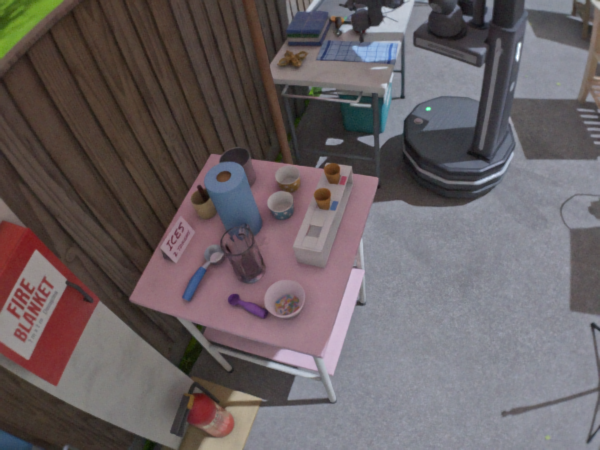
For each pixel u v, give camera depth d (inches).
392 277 81.18
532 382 65.21
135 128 53.92
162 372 59.31
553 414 61.07
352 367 72.41
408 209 89.57
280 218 52.27
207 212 53.33
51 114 40.51
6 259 28.41
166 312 47.76
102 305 45.46
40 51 36.41
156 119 57.65
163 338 69.43
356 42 78.49
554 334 69.19
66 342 35.42
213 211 53.92
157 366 57.87
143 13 49.84
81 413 51.22
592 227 79.97
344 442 65.20
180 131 63.96
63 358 35.16
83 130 45.38
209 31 65.14
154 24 52.57
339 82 71.82
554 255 78.08
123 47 48.06
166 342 70.44
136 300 48.98
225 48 70.63
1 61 32.87
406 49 123.24
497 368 67.95
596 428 57.08
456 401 66.09
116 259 55.39
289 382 72.42
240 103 79.70
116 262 55.43
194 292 47.85
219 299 47.60
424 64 117.78
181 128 63.72
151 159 58.45
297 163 95.79
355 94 95.00
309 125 108.63
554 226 81.76
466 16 67.98
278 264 49.15
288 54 76.57
